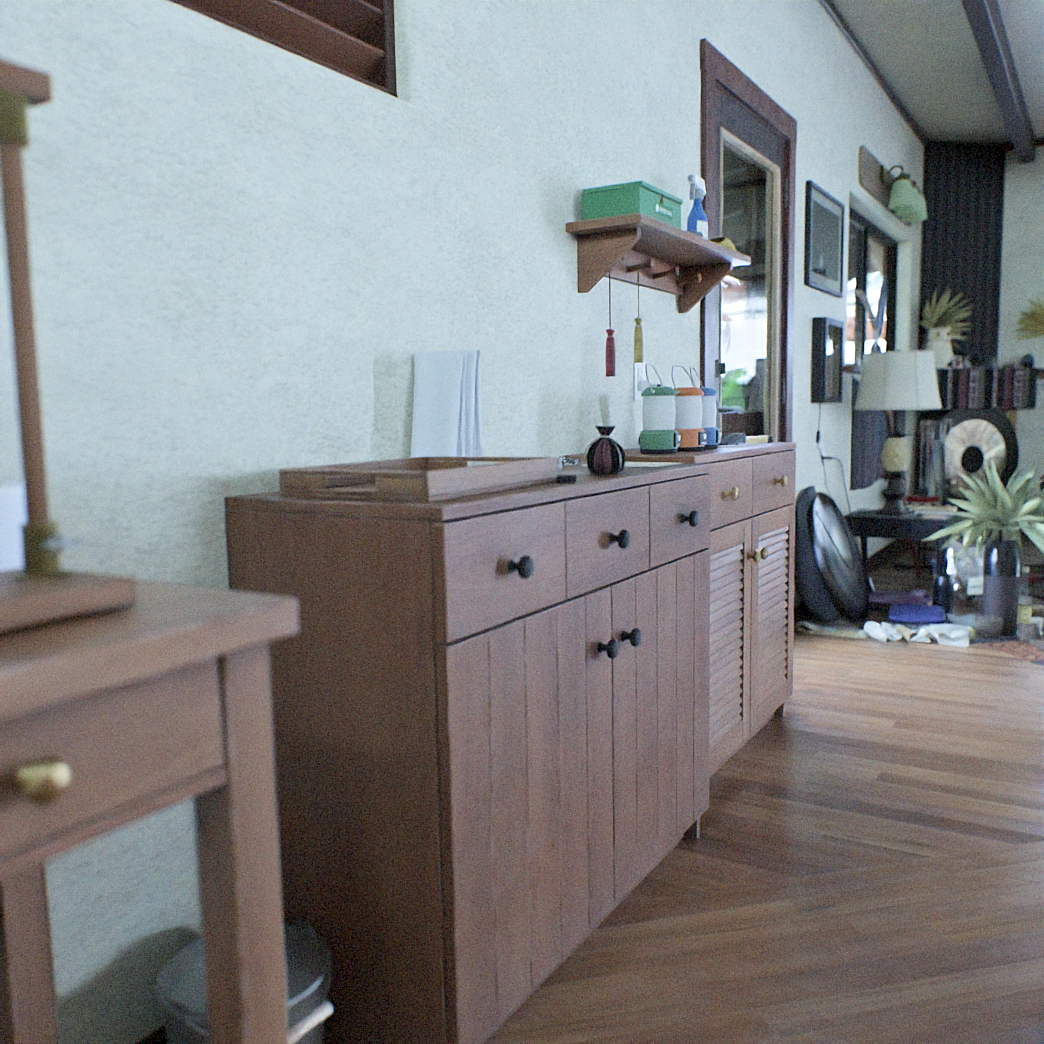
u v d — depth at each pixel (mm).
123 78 1265
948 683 3308
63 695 694
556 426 2305
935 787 2415
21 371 834
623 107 2537
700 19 2969
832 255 4428
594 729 1629
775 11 3599
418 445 1789
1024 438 6727
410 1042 1358
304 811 1419
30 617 773
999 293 6694
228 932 884
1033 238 6565
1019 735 2779
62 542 837
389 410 1765
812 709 3052
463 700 1285
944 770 2525
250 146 1454
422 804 1298
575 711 1566
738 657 2537
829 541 4144
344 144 1631
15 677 662
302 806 1420
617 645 1618
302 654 1385
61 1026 1249
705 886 1937
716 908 1852
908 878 1955
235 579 1442
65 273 1207
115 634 755
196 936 1434
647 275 2673
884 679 3370
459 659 1272
